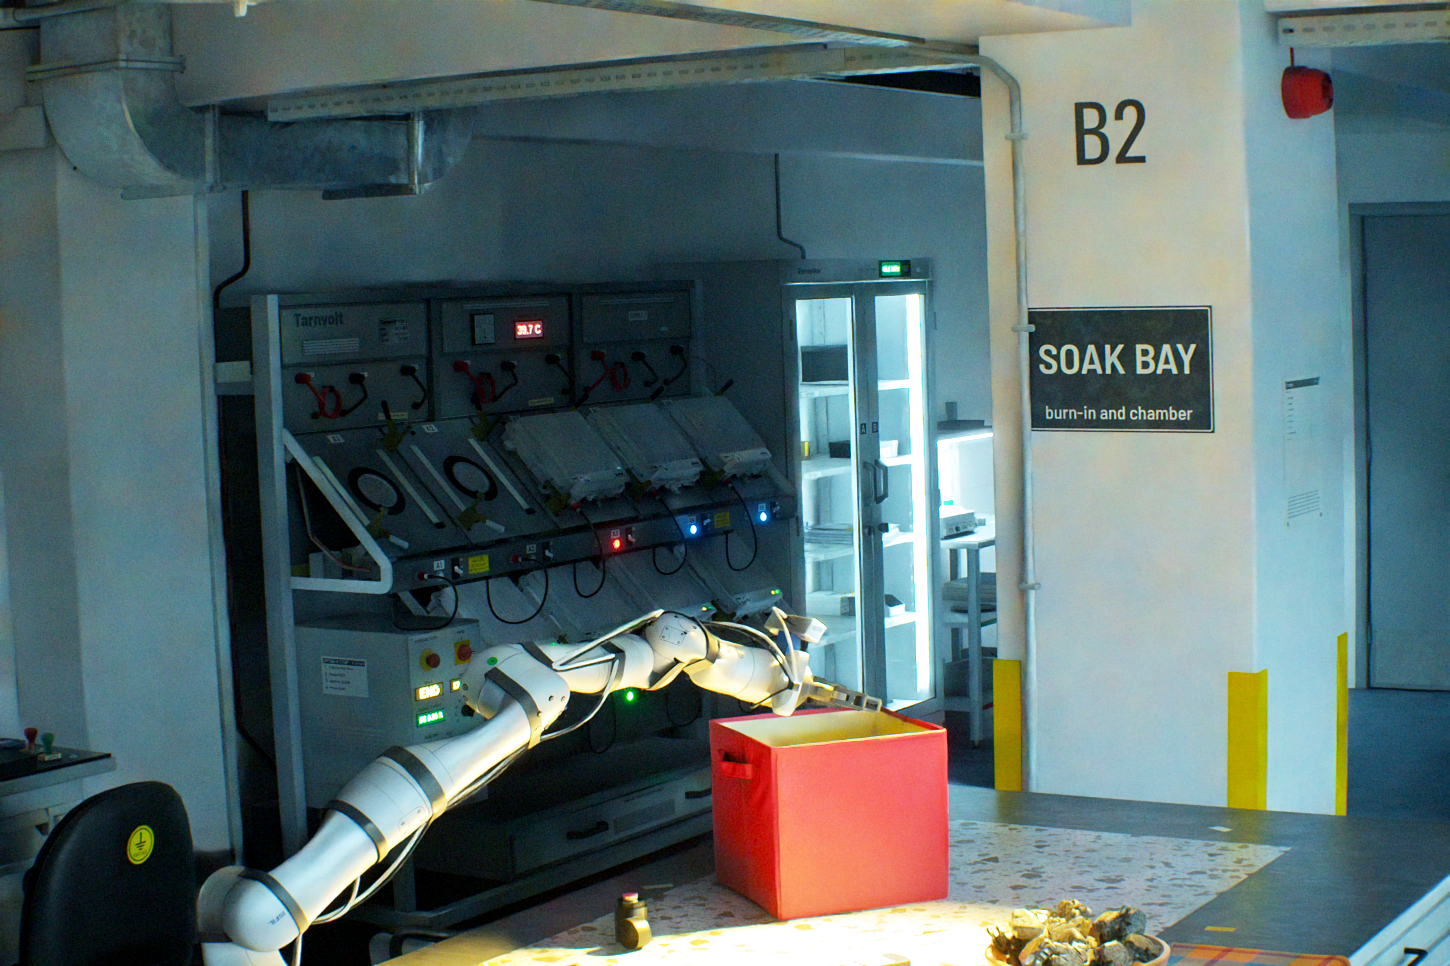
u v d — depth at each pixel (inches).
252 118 229.36
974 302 402.86
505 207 297.20
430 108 209.63
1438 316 374.24
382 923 243.72
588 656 115.88
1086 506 171.94
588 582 277.15
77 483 226.48
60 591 228.03
